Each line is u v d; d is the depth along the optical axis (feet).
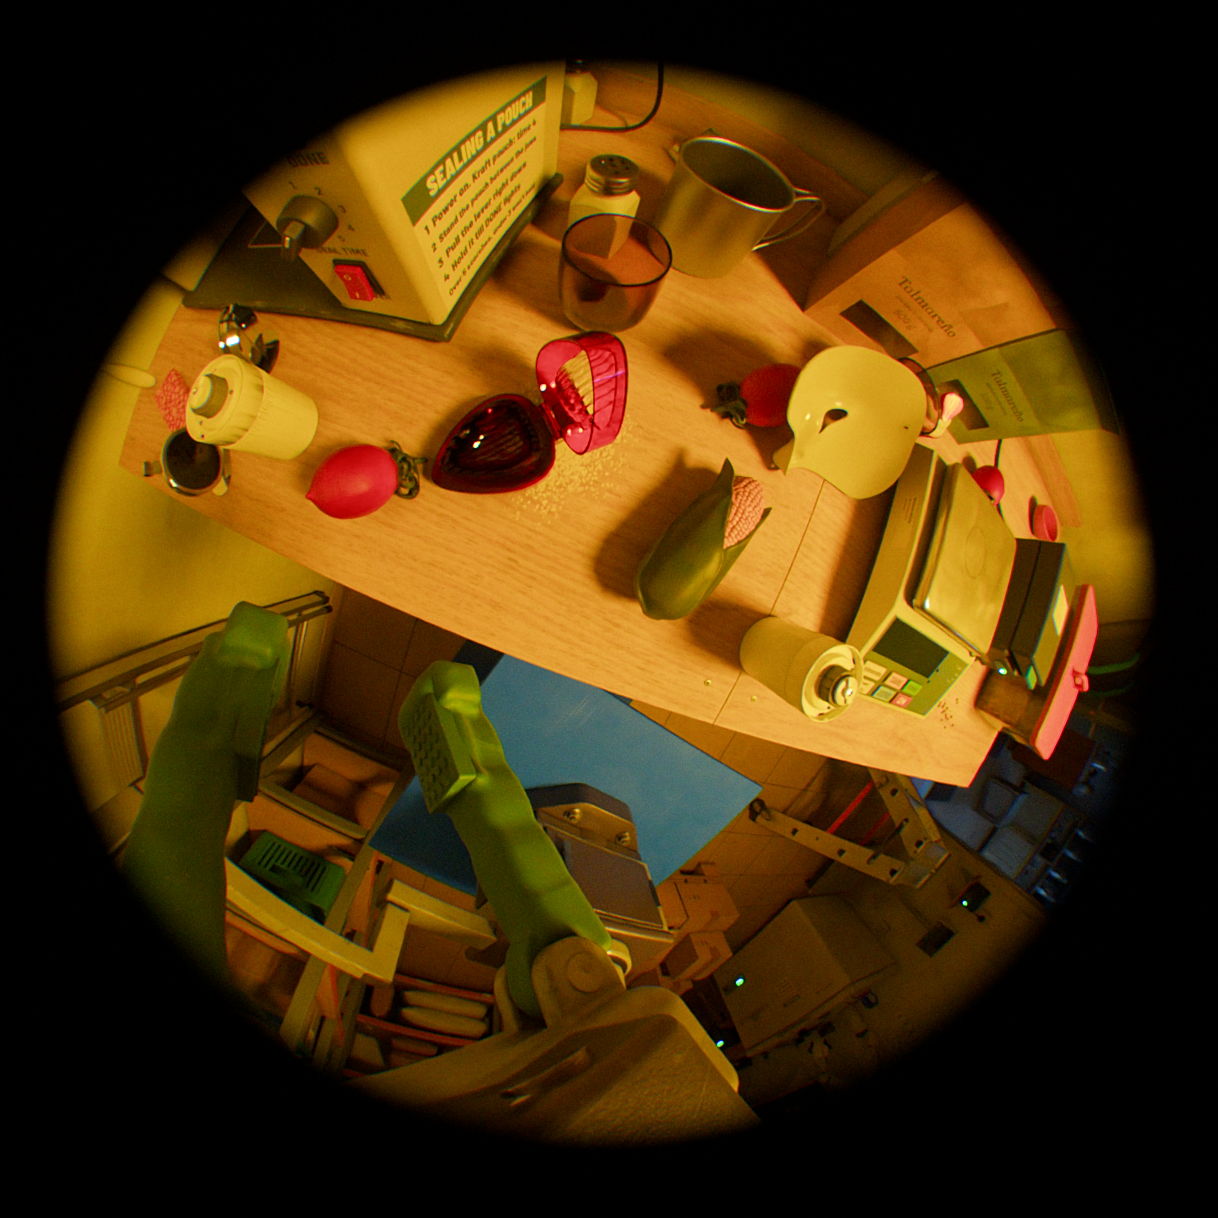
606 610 1.005
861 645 0.994
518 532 0.932
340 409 0.785
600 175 0.480
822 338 0.930
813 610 1.107
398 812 1.523
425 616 0.937
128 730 0.808
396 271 0.470
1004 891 2.874
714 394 0.929
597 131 0.640
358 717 3.872
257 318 0.587
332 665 3.708
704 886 4.562
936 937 3.394
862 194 0.627
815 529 1.054
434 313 0.644
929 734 1.387
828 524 1.058
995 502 1.013
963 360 0.718
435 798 0.275
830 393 0.770
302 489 0.811
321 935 0.551
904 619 0.935
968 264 0.363
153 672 1.123
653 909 1.177
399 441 0.836
